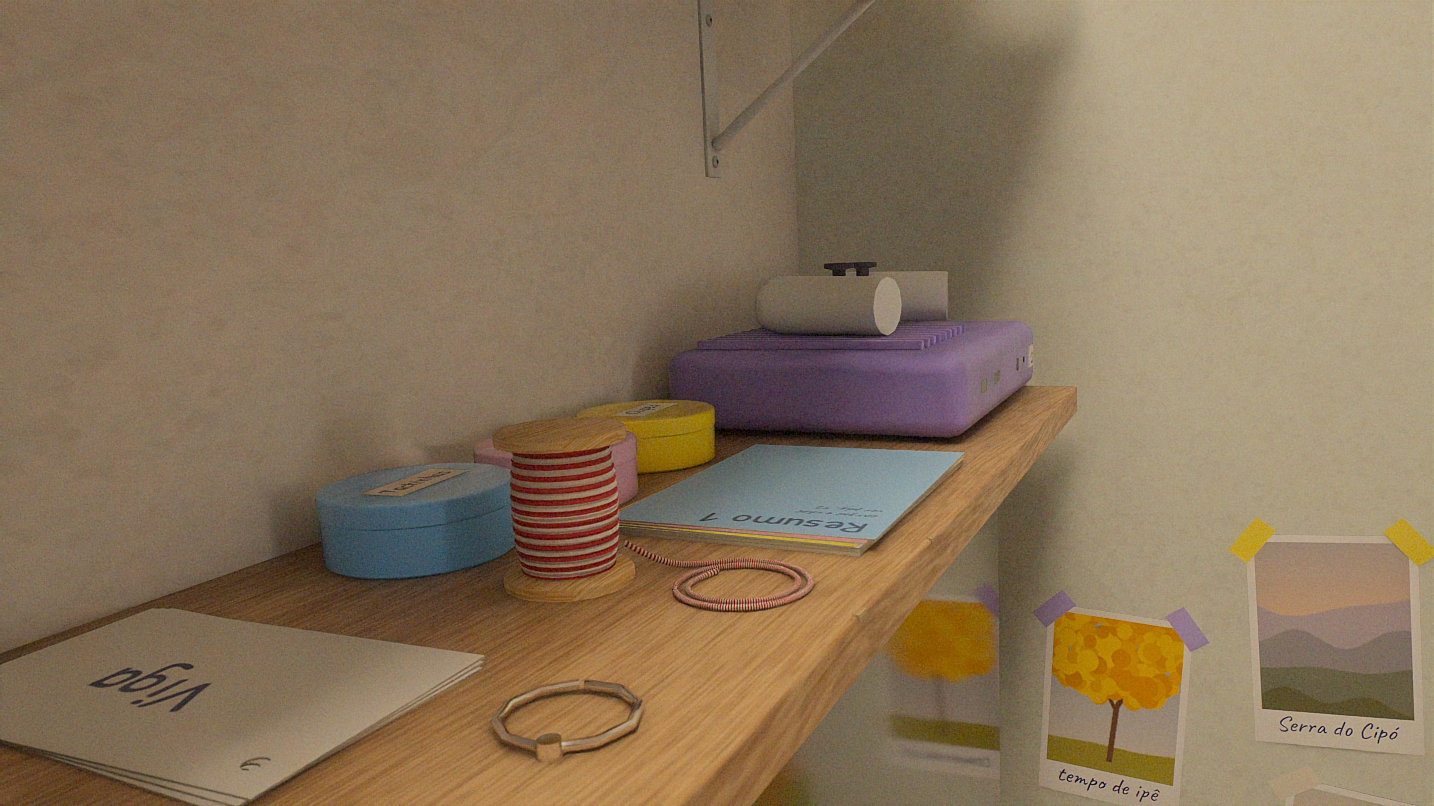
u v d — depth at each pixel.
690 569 0.341
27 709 0.250
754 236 0.753
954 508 0.402
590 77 0.557
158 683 0.262
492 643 0.284
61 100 0.306
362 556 0.344
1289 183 0.675
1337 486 0.690
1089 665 0.778
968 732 0.629
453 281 0.462
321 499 0.354
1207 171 0.695
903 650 0.496
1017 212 0.752
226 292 0.358
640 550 0.335
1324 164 0.665
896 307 0.570
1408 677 0.688
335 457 0.403
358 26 0.409
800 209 0.824
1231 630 0.732
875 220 0.799
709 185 0.686
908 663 0.504
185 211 0.343
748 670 0.258
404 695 0.248
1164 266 0.715
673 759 0.214
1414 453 0.668
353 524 0.343
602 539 0.323
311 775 0.215
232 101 0.358
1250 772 0.741
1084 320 0.743
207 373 0.352
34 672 0.273
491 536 0.359
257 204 0.368
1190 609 0.742
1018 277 0.759
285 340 0.381
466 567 0.352
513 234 0.500
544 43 0.519
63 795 0.211
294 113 0.382
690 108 0.660
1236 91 0.680
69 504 0.311
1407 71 0.639
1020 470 0.516
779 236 0.795
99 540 0.319
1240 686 0.735
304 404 0.389
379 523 0.341
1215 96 0.686
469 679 0.260
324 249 0.396
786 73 0.653
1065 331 0.750
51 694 0.258
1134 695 0.767
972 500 0.419
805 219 0.823
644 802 0.198
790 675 0.254
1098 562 0.765
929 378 0.518
